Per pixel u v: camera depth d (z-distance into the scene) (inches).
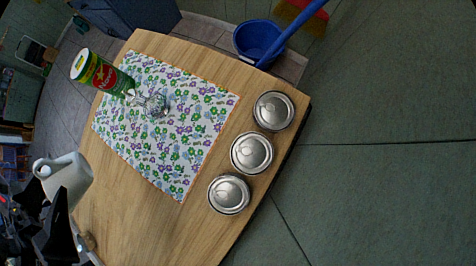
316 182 8.48
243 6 28.37
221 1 28.98
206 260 12.42
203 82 13.25
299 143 15.13
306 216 7.43
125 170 12.92
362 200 4.38
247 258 10.52
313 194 8.08
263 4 25.41
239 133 13.03
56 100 40.31
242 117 13.10
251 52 39.71
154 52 13.53
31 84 28.18
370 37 7.73
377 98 5.80
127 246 12.44
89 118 13.25
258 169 11.50
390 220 2.70
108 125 13.14
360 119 6.84
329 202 6.31
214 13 34.76
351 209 4.69
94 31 41.86
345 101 9.34
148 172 12.88
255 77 13.27
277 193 13.63
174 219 12.67
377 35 6.70
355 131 6.92
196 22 40.63
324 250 4.62
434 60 1.97
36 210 2.18
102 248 12.34
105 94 13.34
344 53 12.62
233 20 35.10
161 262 12.37
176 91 13.23
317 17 20.53
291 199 10.37
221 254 12.46
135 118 13.14
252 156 11.55
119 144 13.03
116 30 29.93
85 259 35.85
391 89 4.80
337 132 8.84
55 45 40.13
